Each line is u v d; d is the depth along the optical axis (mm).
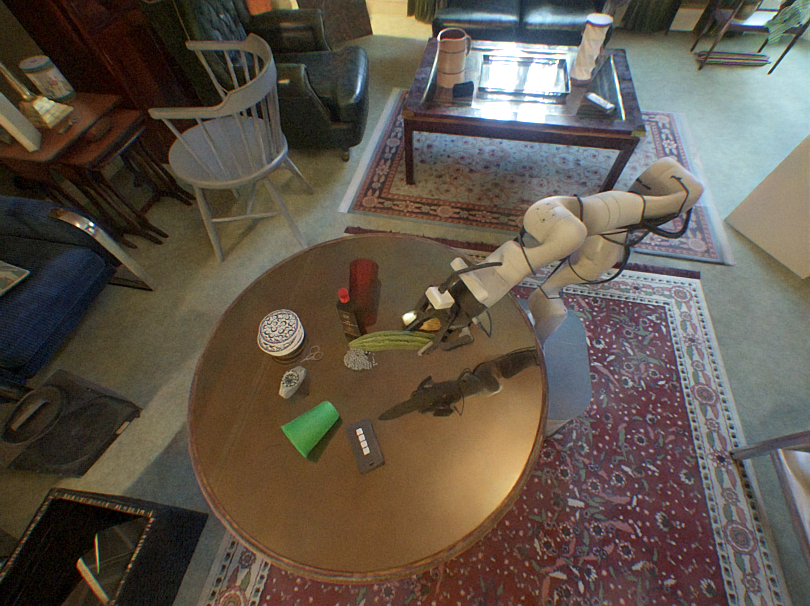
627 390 1509
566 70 1971
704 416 1445
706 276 1821
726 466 1346
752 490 1302
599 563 1198
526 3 2634
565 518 1269
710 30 3173
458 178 2254
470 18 2510
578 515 1273
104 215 1877
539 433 783
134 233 1968
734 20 2704
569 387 1216
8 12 1747
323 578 656
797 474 1129
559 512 1279
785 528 1245
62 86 1708
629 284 1796
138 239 2047
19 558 1009
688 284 1788
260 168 1594
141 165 1984
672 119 2541
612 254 821
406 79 2935
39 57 1655
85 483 1371
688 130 2476
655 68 2940
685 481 1322
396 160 2364
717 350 1596
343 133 2140
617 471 1345
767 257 1876
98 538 1123
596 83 1953
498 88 1879
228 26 2014
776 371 1546
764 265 1849
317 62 2192
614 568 1190
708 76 2854
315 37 2257
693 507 1278
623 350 1606
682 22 3244
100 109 1712
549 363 1264
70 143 1572
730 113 2577
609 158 2326
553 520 1266
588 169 2272
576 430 1427
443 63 1852
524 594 1160
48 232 1467
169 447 1435
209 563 1228
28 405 1232
